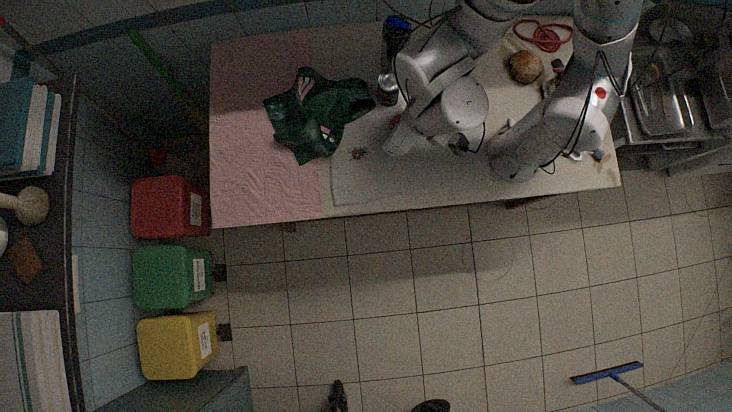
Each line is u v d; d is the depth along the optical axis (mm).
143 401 1181
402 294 1734
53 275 683
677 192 1804
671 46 1024
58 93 745
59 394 619
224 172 1000
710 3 960
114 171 1396
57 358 640
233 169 1002
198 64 1189
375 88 1034
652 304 1716
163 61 1130
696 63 998
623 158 1789
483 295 1732
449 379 1675
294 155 1004
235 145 1011
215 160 1005
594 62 553
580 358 1682
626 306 1717
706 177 1817
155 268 1401
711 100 929
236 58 1050
